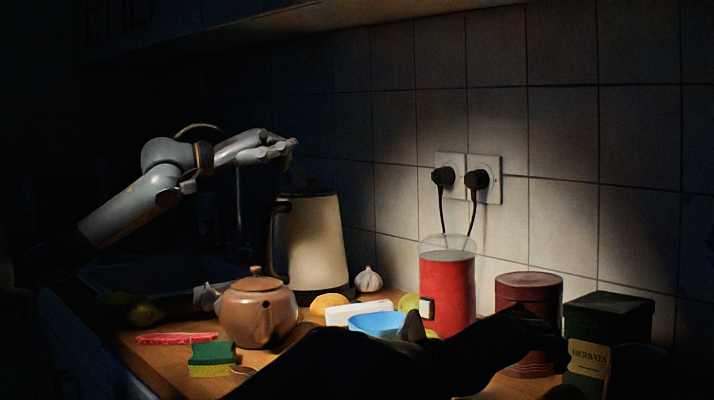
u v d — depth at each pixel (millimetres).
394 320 1265
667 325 1045
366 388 644
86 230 1228
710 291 979
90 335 1561
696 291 999
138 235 2071
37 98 2464
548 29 1181
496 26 1278
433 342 710
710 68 946
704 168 972
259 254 2003
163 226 2104
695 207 990
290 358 700
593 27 1105
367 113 1625
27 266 1238
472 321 1200
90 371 1611
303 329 1331
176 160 1251
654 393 822
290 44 1869
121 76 2629
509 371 1061
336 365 668
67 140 2540
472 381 709
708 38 942
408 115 1508
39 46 2448
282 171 1327
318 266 1476
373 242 1654
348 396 647
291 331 1243
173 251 2092
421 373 673
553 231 1220
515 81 1256
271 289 1218
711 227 970
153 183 1208
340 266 1507
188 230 2414
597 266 1150
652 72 1026
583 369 959
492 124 1314
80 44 2451
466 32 1342
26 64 2429
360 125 1651
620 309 936
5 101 2401
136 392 1281
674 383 989
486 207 1348
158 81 2698
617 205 1106
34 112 2463
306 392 695
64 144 2536
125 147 2665
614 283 1125
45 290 1984
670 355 1043
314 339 711
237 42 1896
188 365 1151
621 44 1066
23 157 2456
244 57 2090
